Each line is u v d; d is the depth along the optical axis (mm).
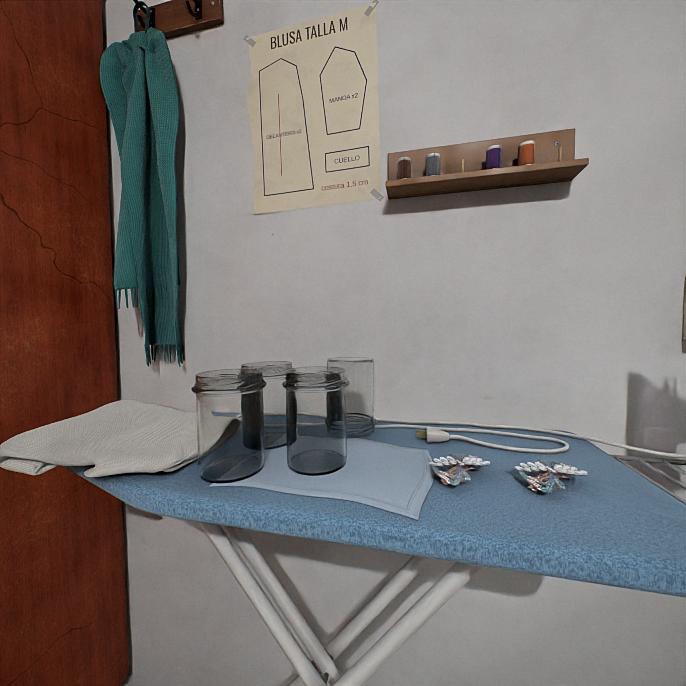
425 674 671
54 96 660
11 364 591
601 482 351
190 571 799
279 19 678
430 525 277
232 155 719
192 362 769
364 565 691
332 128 662
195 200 746
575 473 336
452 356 629
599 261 563
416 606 391
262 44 689
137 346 804
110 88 724
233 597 773
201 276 752
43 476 642
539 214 582
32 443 419
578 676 603
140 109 691
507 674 633
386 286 652
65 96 680
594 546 249
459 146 595
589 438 477
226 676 789
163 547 815
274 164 695
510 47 580
